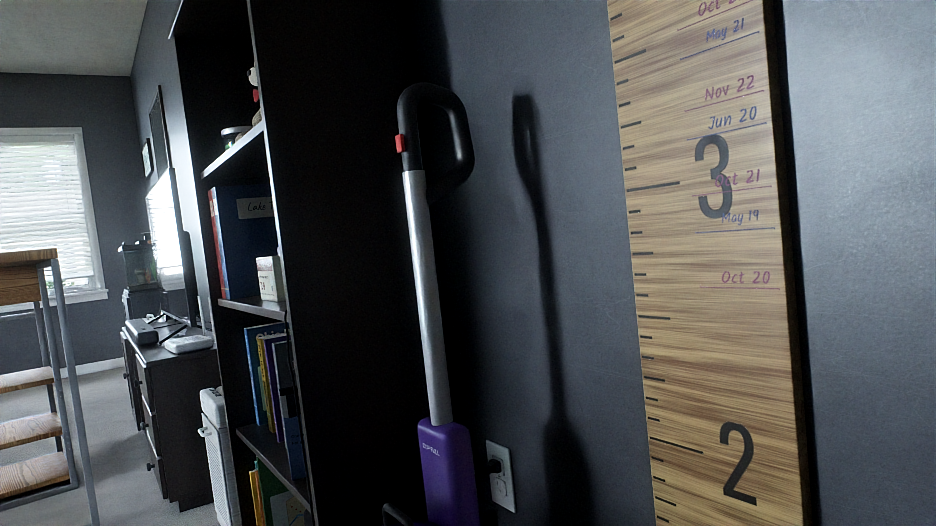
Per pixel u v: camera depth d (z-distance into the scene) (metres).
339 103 1.044
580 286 0.847
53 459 2.757
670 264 0.689
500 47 0.929
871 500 0.555
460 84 1.033
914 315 0.507
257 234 1.591
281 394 1.233
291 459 1.243
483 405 1.105
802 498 0.593
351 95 1.056
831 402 0.575
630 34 0.694
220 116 1.654
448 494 0.843
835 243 0.553
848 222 0.541
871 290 0.533
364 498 1.066
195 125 1.620
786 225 0.580
